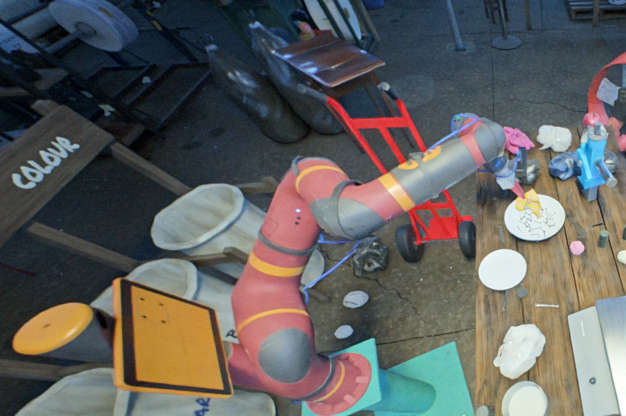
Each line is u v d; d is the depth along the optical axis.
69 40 2.233
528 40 3.636
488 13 3.929
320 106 2.345
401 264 1.899
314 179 0.585
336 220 0.565
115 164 2.317
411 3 4.160
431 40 3.573
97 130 1.164
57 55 3.139
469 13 4.025
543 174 1.216
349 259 1.909
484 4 3.841
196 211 1.419
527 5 3.582
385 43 3.503
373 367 0.973
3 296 1.719
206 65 3.121
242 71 2.057
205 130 2.565
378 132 2.609
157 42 3.380
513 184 0.964
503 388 0.779
